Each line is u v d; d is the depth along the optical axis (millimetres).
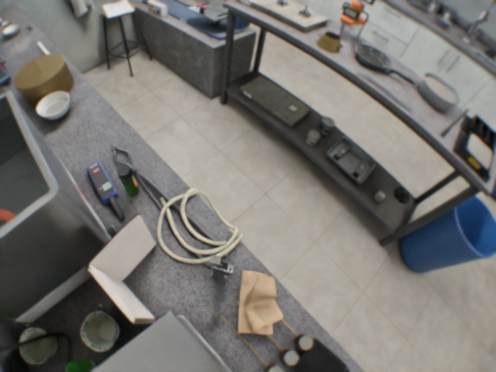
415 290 1361
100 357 472
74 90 833
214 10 1619
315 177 1732
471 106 1441
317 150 1615
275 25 1152
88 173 672
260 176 1727
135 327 504
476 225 1111
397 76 1012
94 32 2002
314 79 2239
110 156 697
